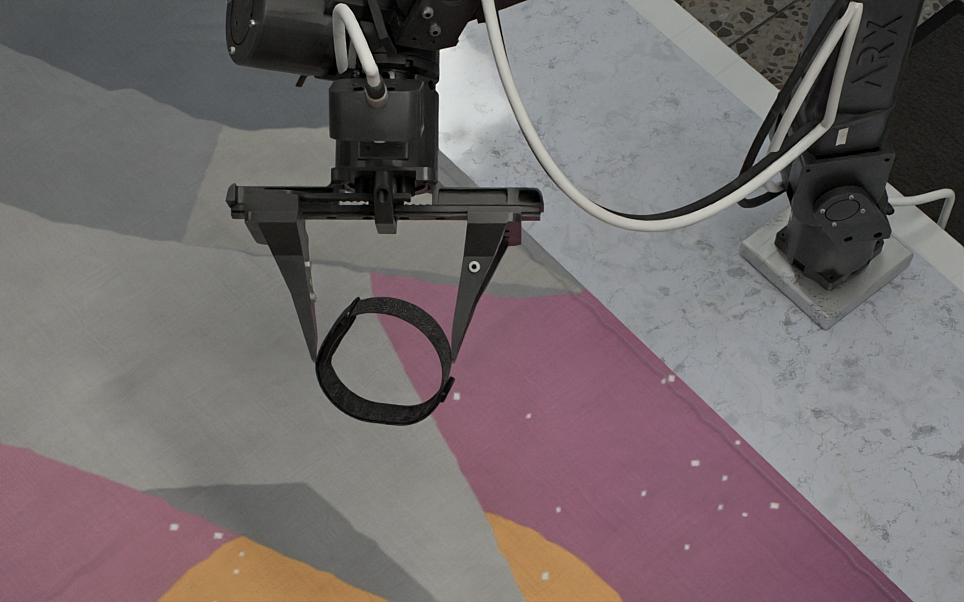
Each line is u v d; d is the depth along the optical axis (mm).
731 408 1350
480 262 1099
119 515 1300
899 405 1354
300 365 1360
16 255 1402
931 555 1297
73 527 1295
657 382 1359
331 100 1027
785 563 1291
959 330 1386
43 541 1290
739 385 1360
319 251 1408
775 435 1340
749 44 2502
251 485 1313
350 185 1129
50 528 1294
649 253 1414
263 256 1405
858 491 1320
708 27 2515
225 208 1426
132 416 1338
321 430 1335
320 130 1463
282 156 1450
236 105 1473
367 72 978
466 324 1104
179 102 1474
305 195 1104
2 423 1333
